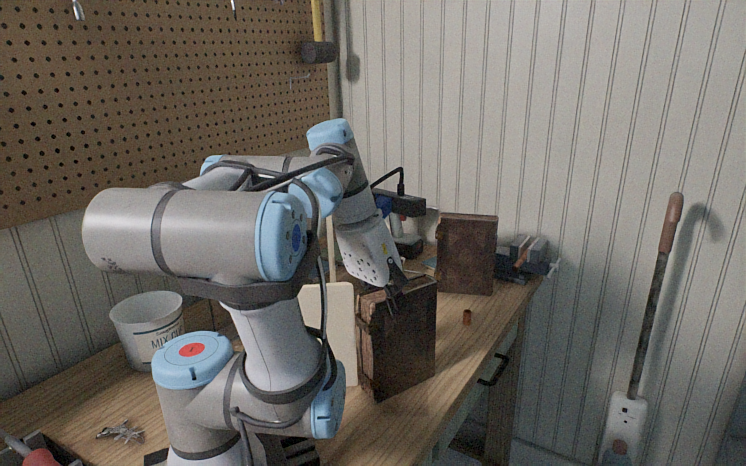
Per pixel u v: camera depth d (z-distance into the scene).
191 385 0.526
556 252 1.350
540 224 1.346
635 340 1.317
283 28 1.265
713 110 1.053
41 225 0.879
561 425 1.535
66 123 0.863
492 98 1.297
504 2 1.200
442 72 1.345
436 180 1.471
